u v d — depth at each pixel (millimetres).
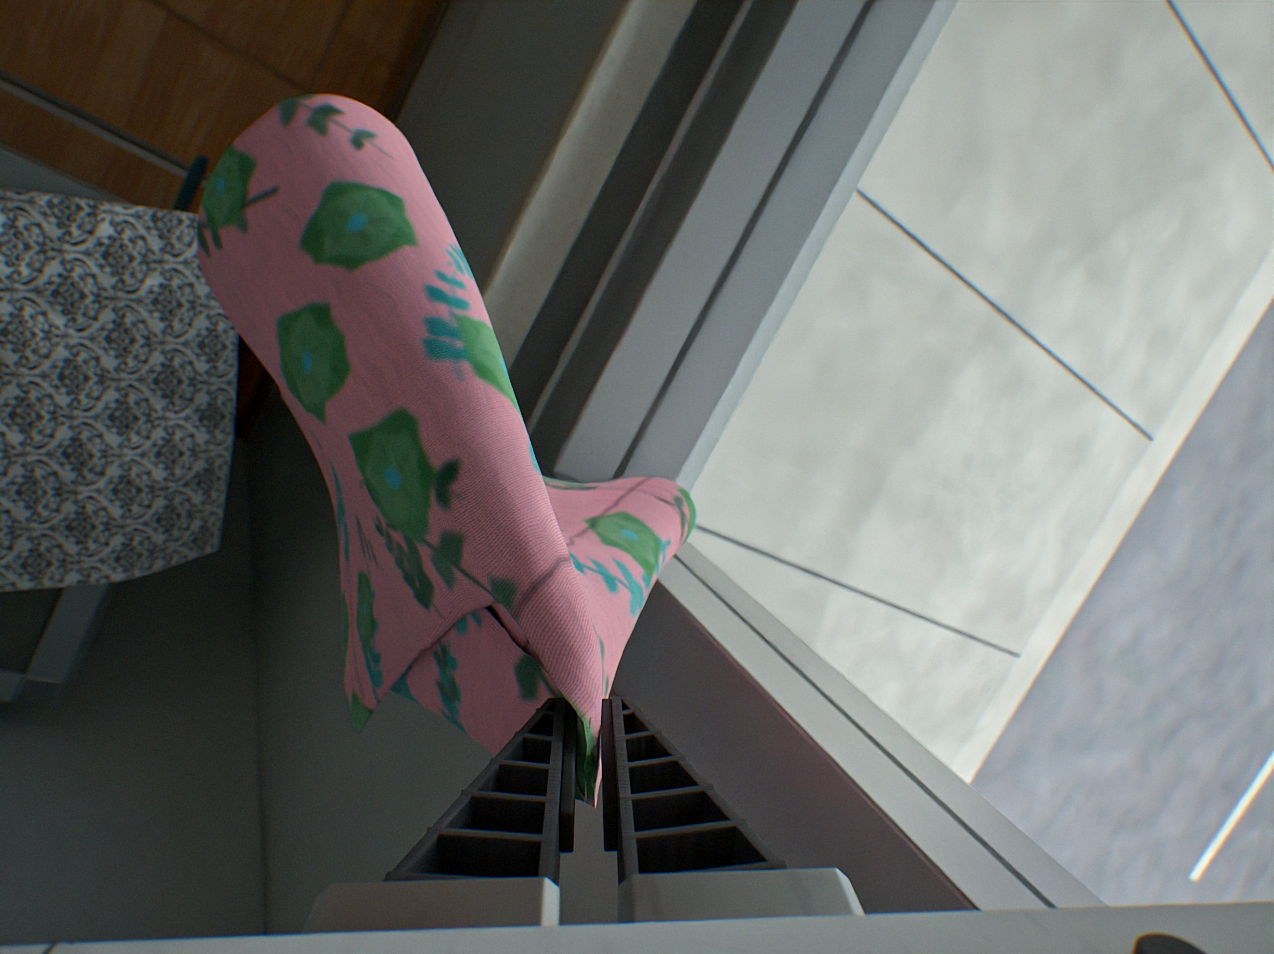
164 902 448
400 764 399
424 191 217
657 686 310
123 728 554
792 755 248
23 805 461
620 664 334
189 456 483
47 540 459
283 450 955
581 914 255
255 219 203
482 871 98
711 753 276
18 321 417
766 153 433
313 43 1156
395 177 207
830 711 280
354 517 233
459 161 749
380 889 83
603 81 430
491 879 84
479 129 731
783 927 67
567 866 269
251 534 934
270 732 597
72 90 1057
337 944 64
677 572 364
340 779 455
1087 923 68
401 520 172
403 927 78
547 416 473
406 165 218
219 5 1093
